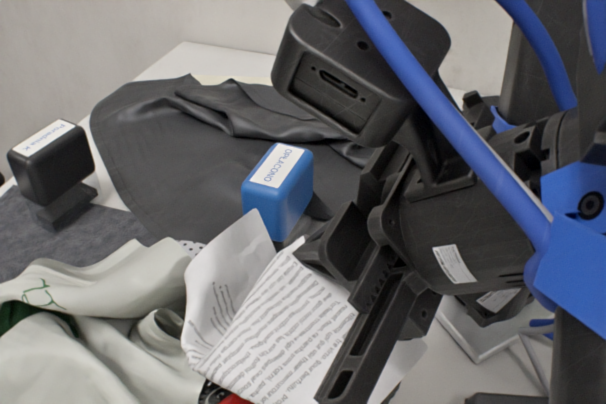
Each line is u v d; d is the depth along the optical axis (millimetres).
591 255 119
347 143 534
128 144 560
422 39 171
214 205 485
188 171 523
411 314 209
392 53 145
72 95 929
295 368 258
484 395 314
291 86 173
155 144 559
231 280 335
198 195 496
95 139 568
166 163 534
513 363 358
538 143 167
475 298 366
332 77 165
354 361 184
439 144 184
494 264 175
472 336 366
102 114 607
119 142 563
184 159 538
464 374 353
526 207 134
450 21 603
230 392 328
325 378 189
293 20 158
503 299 357
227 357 262
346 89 164
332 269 210
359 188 240
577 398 117
